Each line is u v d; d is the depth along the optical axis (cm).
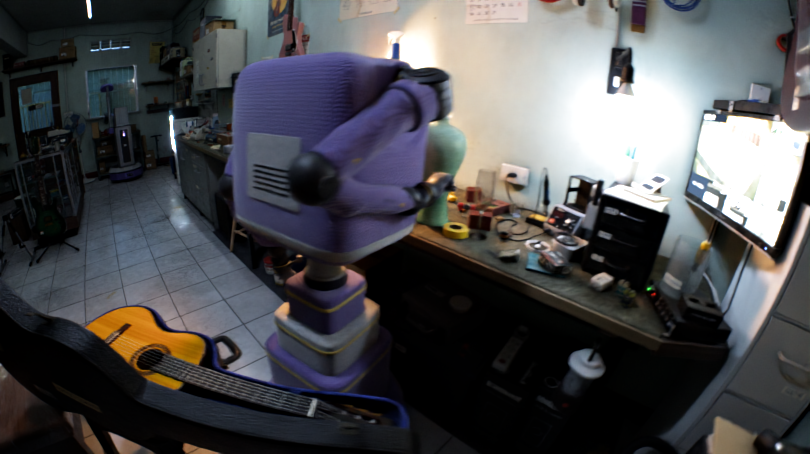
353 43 178.2
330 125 57.2
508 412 100.9
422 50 148.4
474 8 123.2
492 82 129.6
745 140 53.8
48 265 192.8
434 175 87.1
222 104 343.2
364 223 67.2
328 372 89.4
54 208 201.6
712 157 70.3
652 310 67.0
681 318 56.1
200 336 81.6
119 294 178.0
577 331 130.5
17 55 265.6
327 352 85.9
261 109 65.8
